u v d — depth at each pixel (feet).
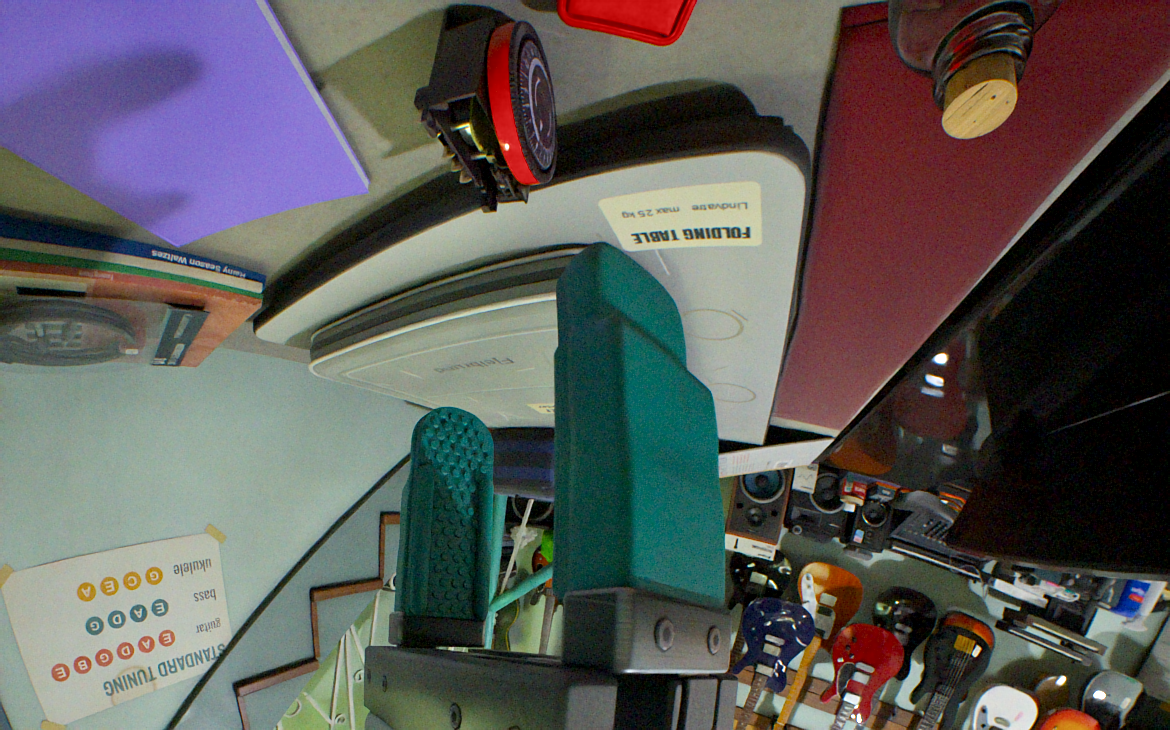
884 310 0.452
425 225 0.517
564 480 0.181
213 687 2.458
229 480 2.141
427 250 0.602
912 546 3.345
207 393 1.782
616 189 0.355
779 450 1.714
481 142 0.266
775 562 4.722
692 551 0.173
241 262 0.685
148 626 2.009
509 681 0.169
